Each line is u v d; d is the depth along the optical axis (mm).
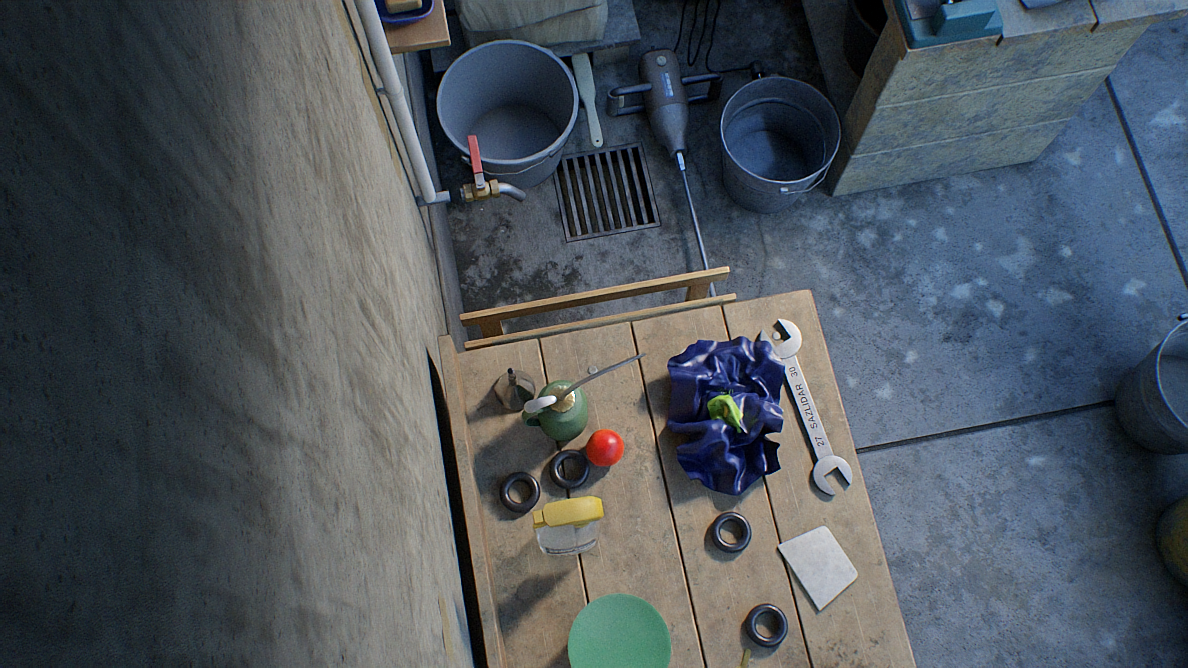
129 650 349
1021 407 2471
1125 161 2679
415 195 1850
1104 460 2434
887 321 2536
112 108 426
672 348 1614
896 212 2628
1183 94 2742
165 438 416
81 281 364
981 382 2489
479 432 1569
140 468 385
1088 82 2314
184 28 555
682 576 1505
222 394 501
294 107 831
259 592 503
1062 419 2464
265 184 677
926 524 2383
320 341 761
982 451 2438
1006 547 2368
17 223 325
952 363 2503
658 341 1618
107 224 397
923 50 1993
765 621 1487
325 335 784
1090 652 2299
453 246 2586
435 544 1219
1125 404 2409
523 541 1519
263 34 762
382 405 1004
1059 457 2435
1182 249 2603
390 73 1451
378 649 768
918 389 2482
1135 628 2316
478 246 2587
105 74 425
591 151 2674
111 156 415
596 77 2742
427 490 1236
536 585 1499
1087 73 2272
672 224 2611
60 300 345
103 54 427
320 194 876
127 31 462
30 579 294
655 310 1836
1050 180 2660
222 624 443
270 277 643
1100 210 2634
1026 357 2510
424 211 1992
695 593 1498
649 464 1557
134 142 444
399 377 1169
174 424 429
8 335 306
